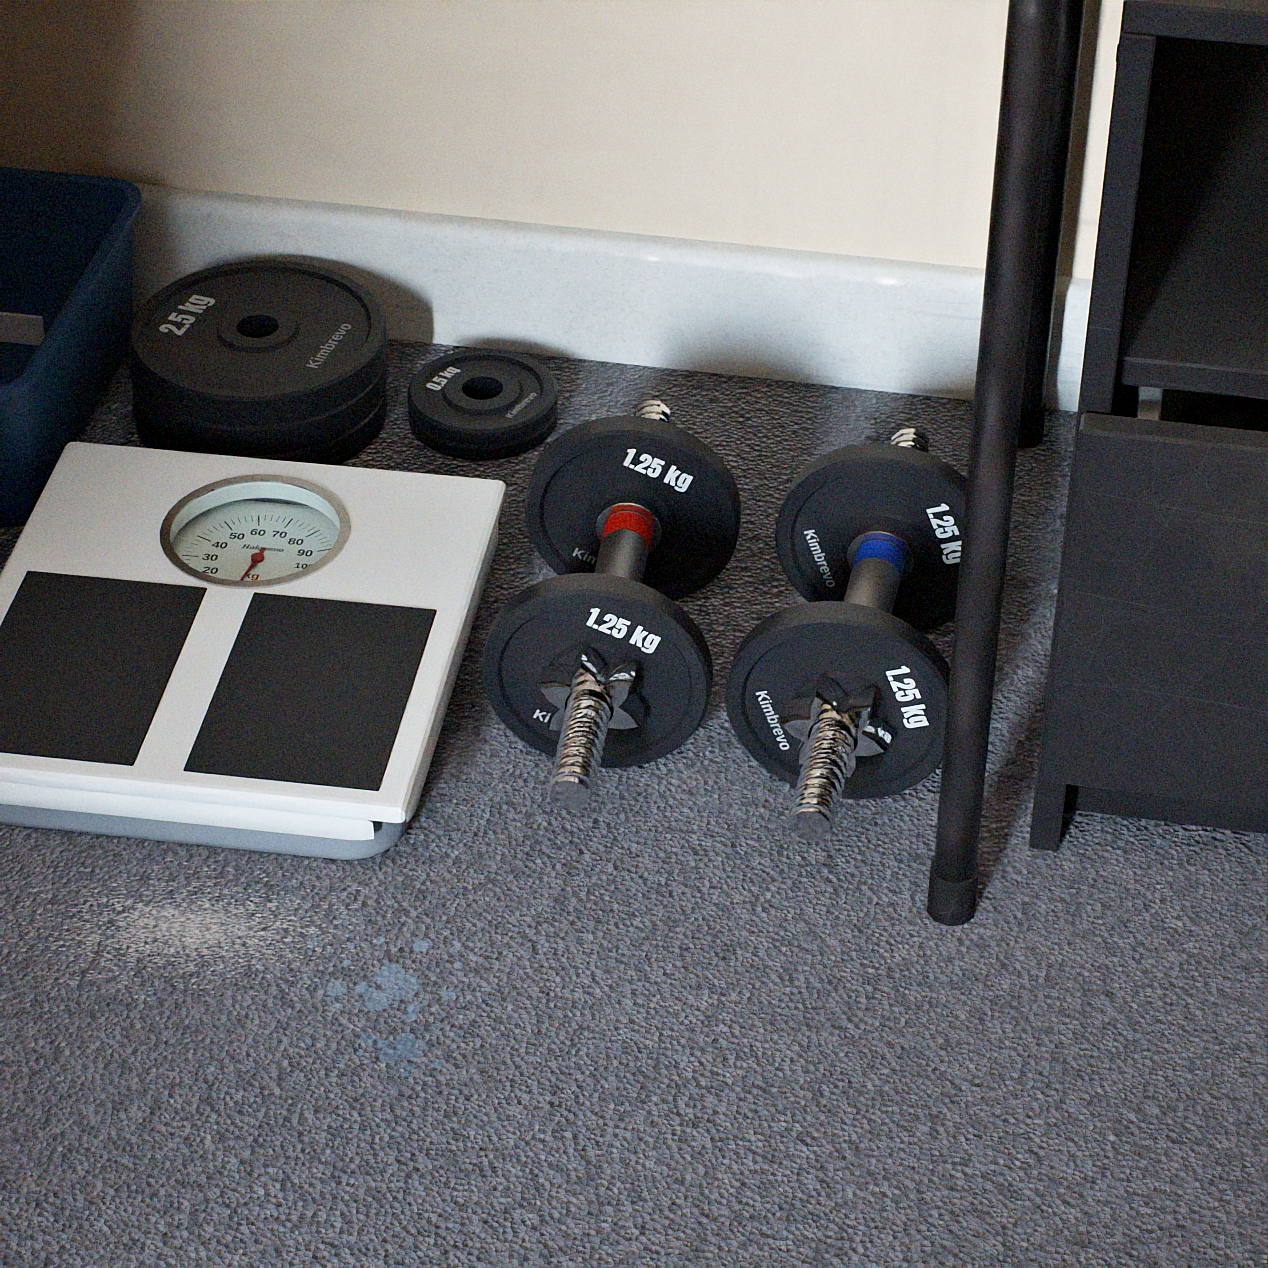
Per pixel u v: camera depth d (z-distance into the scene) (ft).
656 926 5.352
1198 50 5.721
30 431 6.109
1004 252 4.534
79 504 6.020
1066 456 6.448
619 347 6.686
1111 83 6.152
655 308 6.609
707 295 6.565
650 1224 4.834
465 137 6.493
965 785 5.167
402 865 5.468
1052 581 6.117
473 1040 5.139
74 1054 5.109
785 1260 4.780
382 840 5.456
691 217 6.513
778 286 6.520
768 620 5.451
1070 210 6.342
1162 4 4.485
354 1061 5.101
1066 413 6.571
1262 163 5.402
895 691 5.450
